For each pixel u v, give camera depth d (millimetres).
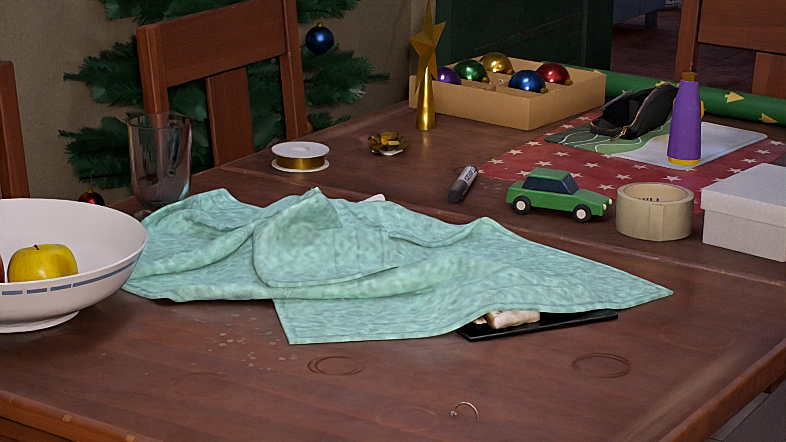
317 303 1925
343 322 1872
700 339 1860
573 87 2751
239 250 2035
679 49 3097
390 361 1783
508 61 2892
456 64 2846
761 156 2560
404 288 1938
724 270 2074
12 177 2396
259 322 1880
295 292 1926
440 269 1947
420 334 1844
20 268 1828
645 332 1876
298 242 2001
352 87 3821
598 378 1753
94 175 3754
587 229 2213
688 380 1752
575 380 1746
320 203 2008
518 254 2100
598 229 2214
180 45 2689
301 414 1654
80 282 1776
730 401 1728
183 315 1893
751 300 1978
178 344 1814
